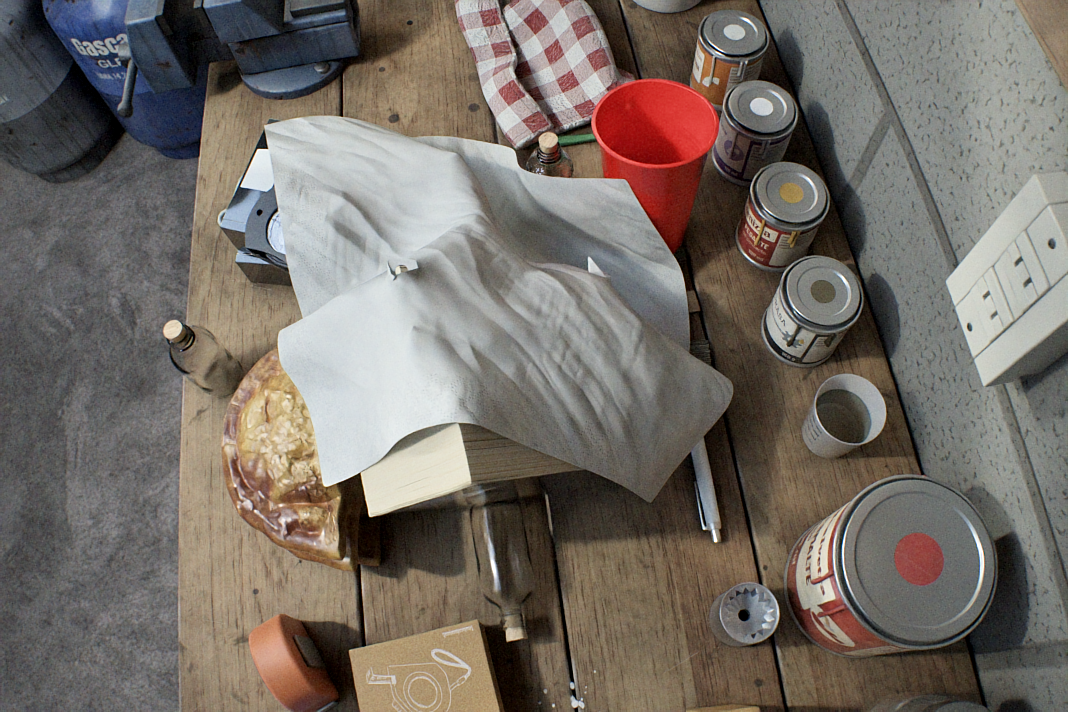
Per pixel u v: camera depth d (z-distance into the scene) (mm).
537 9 776
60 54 1596
